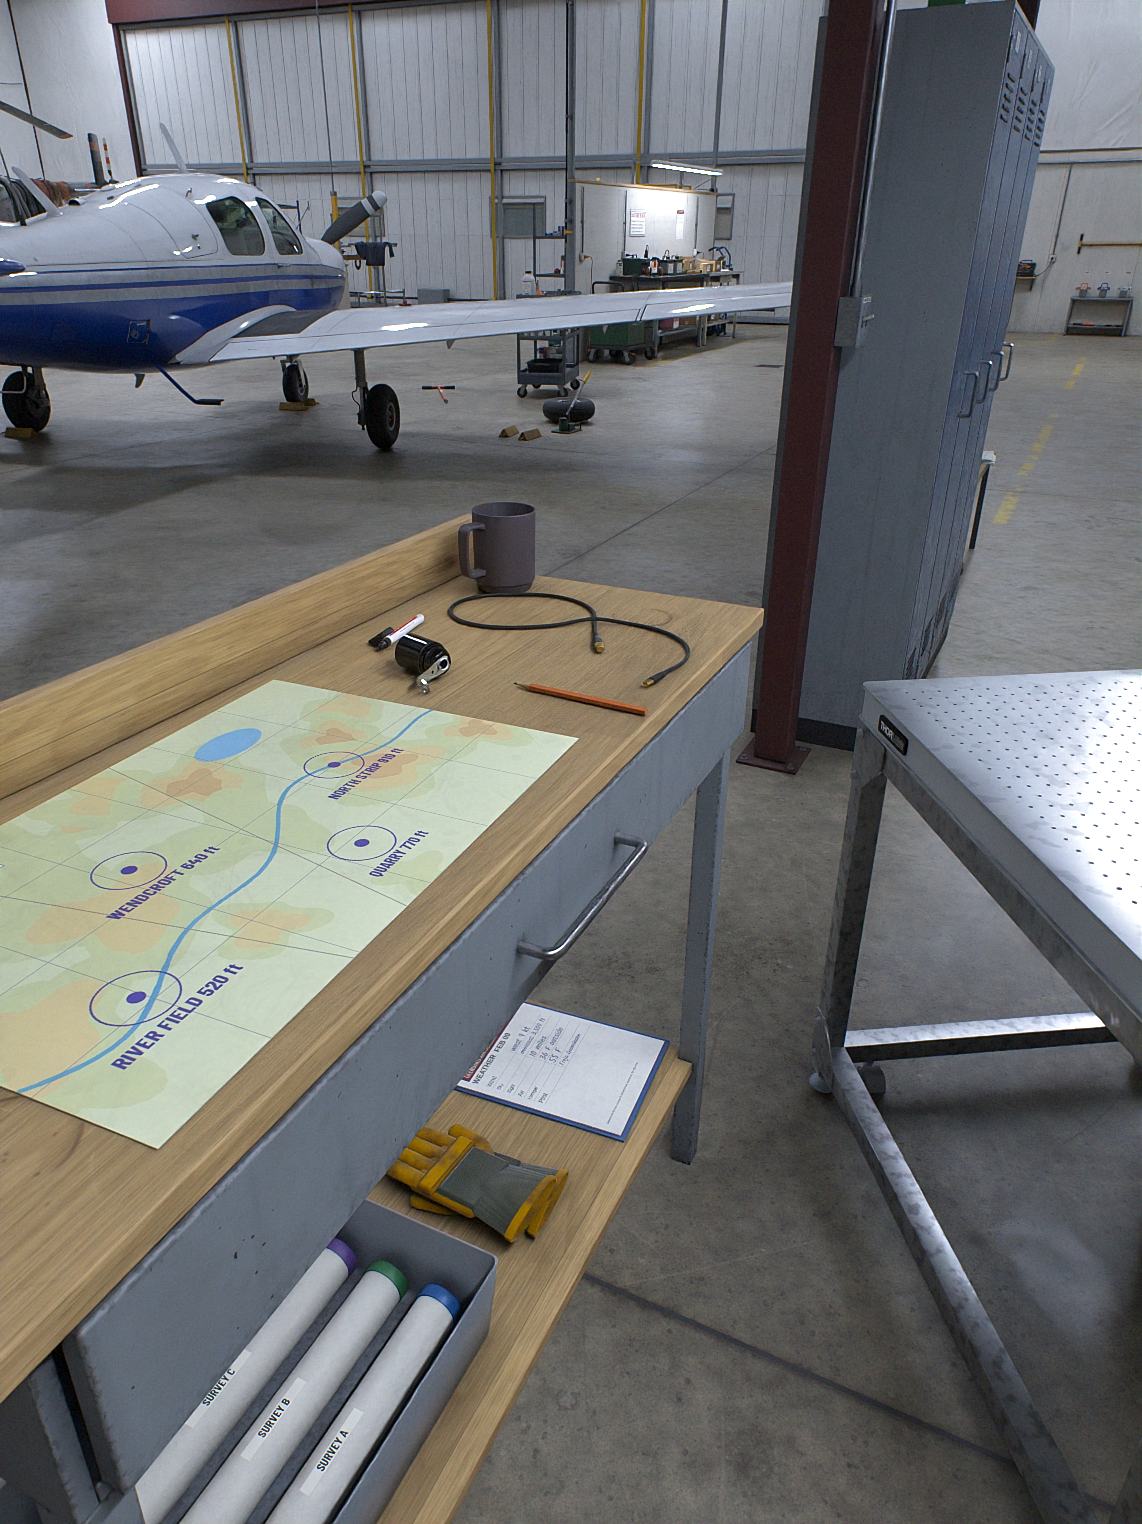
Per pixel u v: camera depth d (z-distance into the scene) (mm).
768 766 3077
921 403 2716
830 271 2513
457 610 1361
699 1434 1376
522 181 19336
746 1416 1397
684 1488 1318
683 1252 1617
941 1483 1326
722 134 17595
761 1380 1440
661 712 1081
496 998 852
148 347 6407
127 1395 538
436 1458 1134
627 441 7996
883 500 2853
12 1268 495
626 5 17464
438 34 18961
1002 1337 1500
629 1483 1322
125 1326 525
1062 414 9212
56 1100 588
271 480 6656
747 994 2165
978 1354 1356
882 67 2343
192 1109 582
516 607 1373
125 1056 619
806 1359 1467
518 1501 1303
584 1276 1579
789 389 2664
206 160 22029
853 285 2538
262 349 6724
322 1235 680
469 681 1144
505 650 1230
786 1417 1396
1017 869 1189
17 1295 483
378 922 740
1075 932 1087
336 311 7427
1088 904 1060
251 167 21521
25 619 4238
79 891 773
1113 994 1034
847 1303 1543
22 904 758
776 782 3008
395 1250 1291
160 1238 535
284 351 6657
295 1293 1242
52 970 691
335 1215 689
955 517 3424
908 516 2841
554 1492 1313
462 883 787
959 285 2574
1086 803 1249
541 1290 1311
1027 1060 1999
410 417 8983
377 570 1317
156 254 6323
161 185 6807
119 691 988
